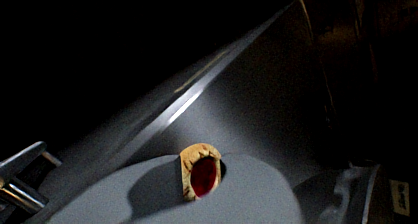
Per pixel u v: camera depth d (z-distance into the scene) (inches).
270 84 10.15
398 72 37.21
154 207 3.17
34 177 15.04
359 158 25.31
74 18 32.32
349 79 23.38
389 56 42.80
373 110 32.39
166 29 44.59
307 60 14.01
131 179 2.62
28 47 28.24
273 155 10.02
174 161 3.90
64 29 31.31
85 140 16.54
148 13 41.66
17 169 6.88
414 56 38.40
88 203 2.04
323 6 17.37
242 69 8.51
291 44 12.21
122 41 37.58
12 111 25.53
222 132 7.43
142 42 40.41
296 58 12.65
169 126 5.83
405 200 13.76
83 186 5.13
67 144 24.15
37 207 6.48
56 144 29.92
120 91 36.89
